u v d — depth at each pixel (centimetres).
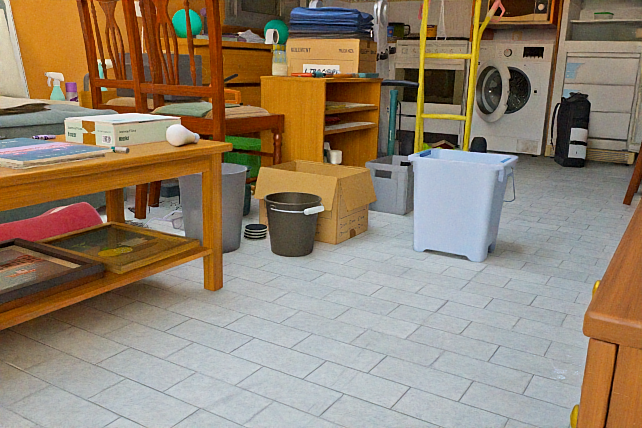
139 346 138.2
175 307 160.6
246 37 408.4
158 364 130.3
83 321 150.5
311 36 309.8
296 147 260.0
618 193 329.6
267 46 406.1
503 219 265.1
